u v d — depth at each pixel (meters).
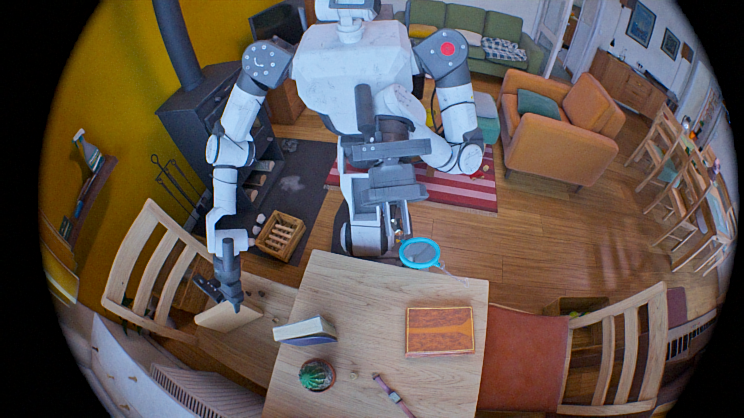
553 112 1.563
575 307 1.255
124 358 0.353
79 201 0.525
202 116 0.998
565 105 1.707
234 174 0.633
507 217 1.666
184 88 1.028
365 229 0.888
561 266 1.435
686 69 1.562
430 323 0.616
